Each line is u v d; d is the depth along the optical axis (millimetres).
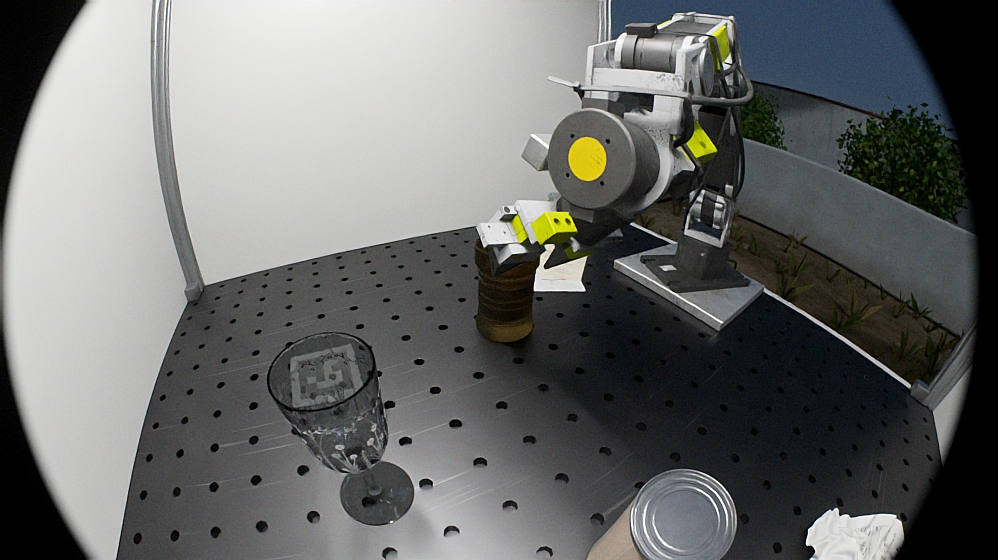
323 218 616
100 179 197
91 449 120
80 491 87
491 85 660
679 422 300
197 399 286
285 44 424
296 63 454
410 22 516
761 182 3723
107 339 197
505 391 353
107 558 79
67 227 140
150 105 305
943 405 153
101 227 205
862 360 323
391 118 596
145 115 294
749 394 319
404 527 211
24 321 79
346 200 625
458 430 305
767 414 286
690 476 153
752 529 172
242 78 412
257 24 374
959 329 1118
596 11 675
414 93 594
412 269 600
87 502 89
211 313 452
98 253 198
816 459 209
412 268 603
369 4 460
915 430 167
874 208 2140
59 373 109
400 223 705
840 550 104
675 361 387
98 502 101
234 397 304
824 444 221
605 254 676
